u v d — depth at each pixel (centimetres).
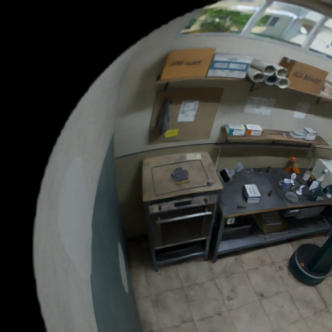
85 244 61.1
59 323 20.5
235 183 226.6
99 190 91.3
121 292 128.2
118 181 161.8
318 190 242.2
